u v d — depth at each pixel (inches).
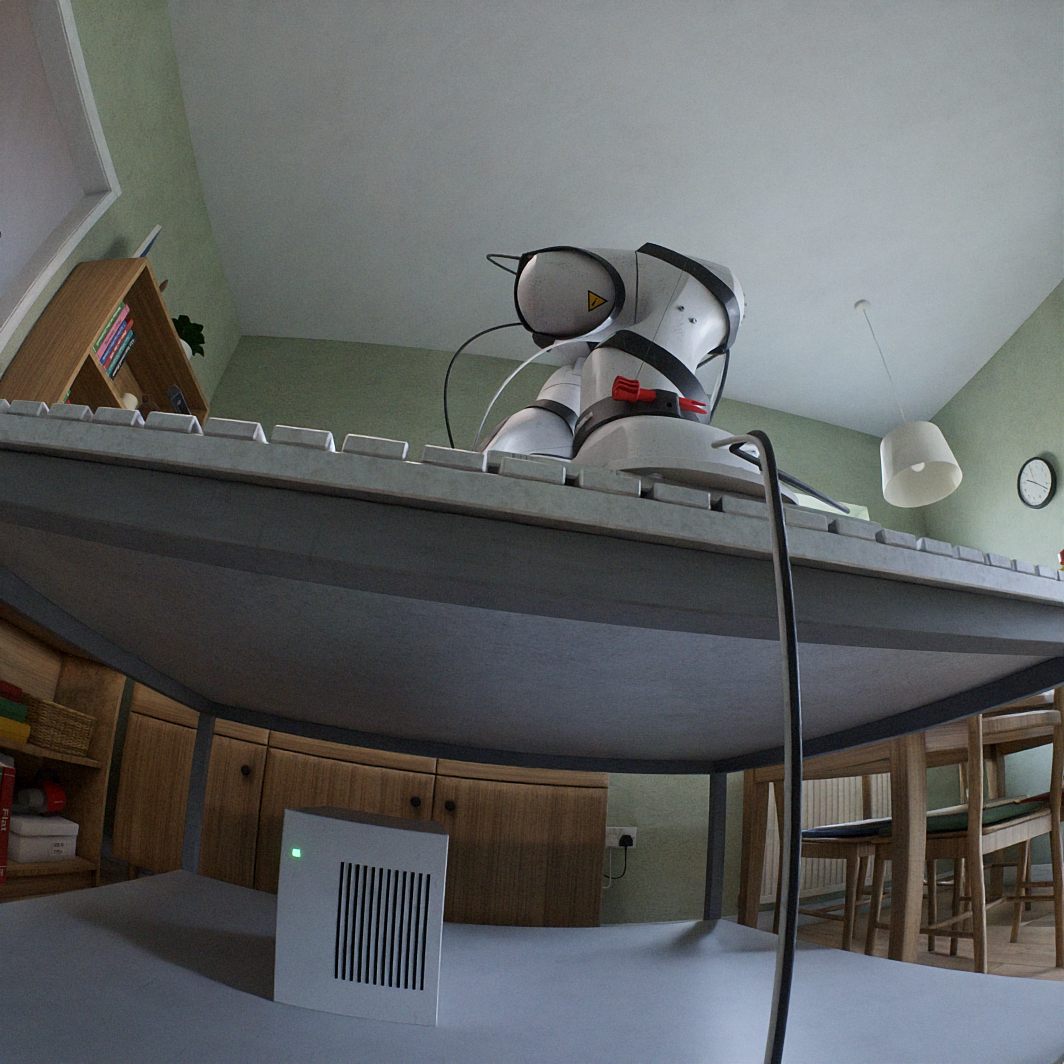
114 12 34.61
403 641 21.53
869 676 23.83
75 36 30.81
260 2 46.52
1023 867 43.38
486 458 12.41
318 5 48.74
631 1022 23.55
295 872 23.74
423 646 21.92
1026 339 83.51
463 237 87.90
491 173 76.37
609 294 22.63
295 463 11.41
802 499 114.36
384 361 109.98
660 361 19.93
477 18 52.87
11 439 9.99
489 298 100.37
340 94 62.37
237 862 54.27
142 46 43.08
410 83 61.77
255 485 11.43
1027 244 68.07
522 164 74.75
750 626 13.04
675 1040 20.63
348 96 62.84
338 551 11.23
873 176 67.03
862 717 34.76
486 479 12.14
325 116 65.51
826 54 51.21
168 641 27.71
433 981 22.66
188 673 37.19
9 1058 6.68
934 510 113.54
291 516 11.32
